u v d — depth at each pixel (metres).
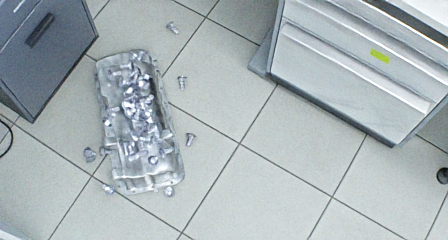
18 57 1.321
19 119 1.598
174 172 1.489
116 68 1.536
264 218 1.513
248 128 1.599
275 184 1.545
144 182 1.494
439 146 1.587
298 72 1.436
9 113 1.603
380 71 1.205
